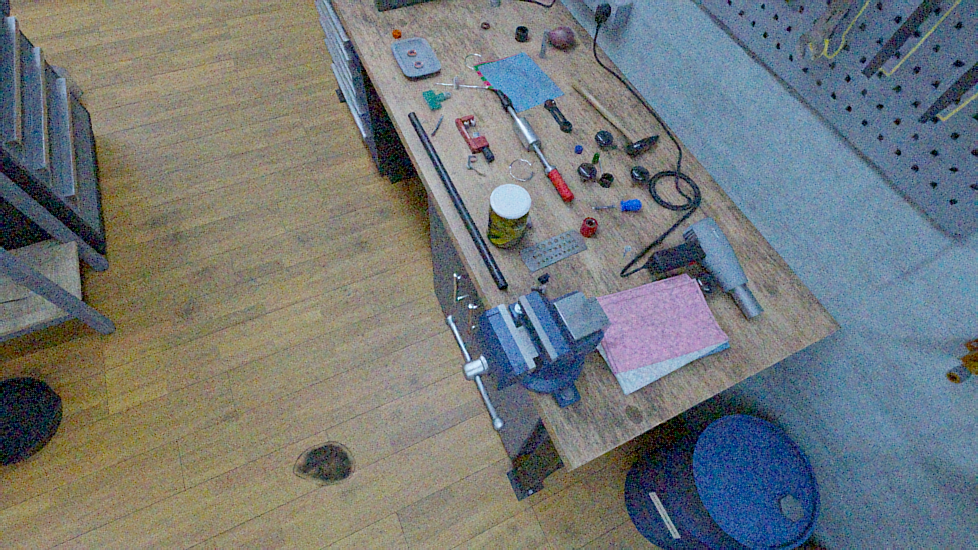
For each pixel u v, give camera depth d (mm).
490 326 840
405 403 1815
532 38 1513
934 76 761
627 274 1071
